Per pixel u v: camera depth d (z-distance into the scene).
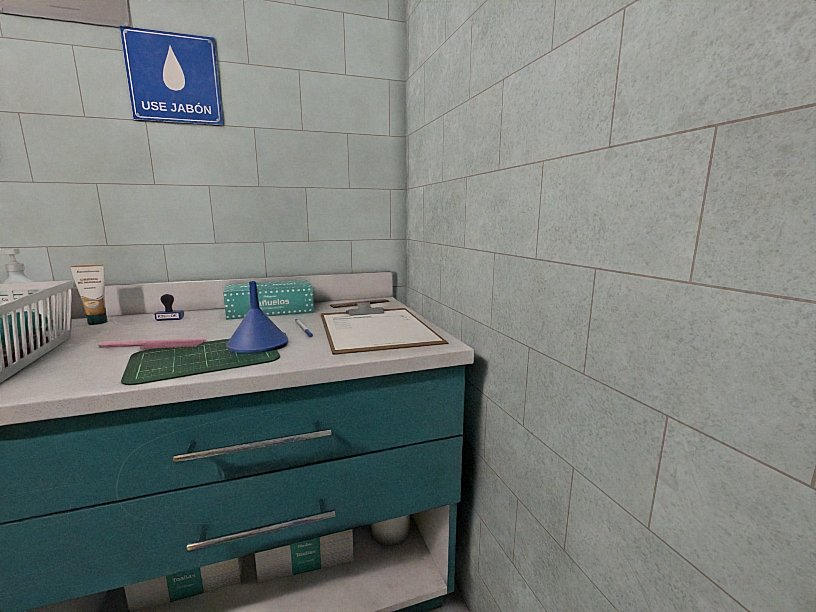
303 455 0.706
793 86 0.311
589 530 0.563
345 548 0.973
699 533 0.411
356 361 0.686
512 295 0.701
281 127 1.053
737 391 0.366
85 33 0.886
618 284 0.483
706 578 0.407
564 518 0.613
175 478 0.642
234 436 0.658
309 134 1.079
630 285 0.467
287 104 1.046
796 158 0.313
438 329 0.879
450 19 0.843
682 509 0.426
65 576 0.622
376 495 0.774
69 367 0.663
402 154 1.171
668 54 0.403
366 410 0.726
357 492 0.759
